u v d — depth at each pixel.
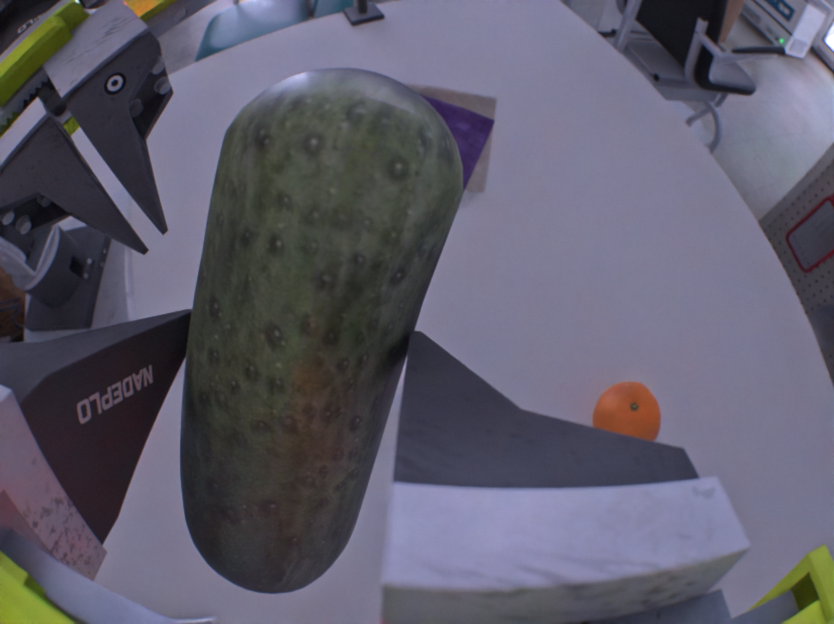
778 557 0.310
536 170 0.489
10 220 0.088
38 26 0.067
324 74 0.071
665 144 0.519
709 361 0.404
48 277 0.345
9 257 0.277
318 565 0.096
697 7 0.806
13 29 0.064
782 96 2.048
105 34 0.088
